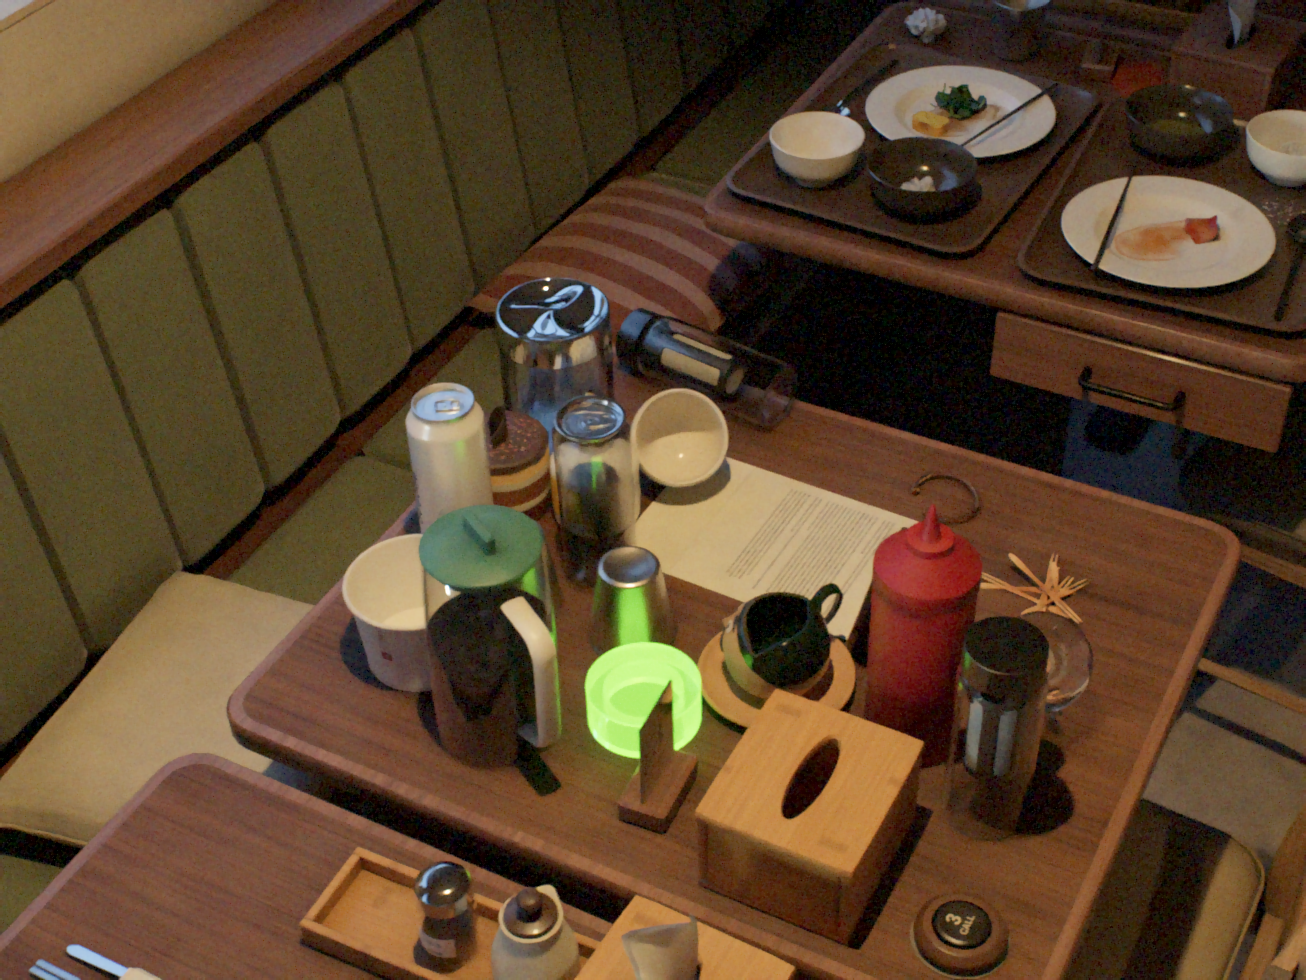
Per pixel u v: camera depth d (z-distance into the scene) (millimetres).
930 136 2196
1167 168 2137
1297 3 2309
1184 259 1981
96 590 1897
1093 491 1707
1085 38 2398
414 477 1588
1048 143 2183
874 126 2189
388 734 1498
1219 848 1730
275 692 1538
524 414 1695
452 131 2301
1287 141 2131
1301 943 1252
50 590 1845
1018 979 1304
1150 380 1940
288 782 1720
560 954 1260
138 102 1943
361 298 2195
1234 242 1994
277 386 2090
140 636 1859
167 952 1341
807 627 1470
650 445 1734
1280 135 2131
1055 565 1619
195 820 1435
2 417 1755
